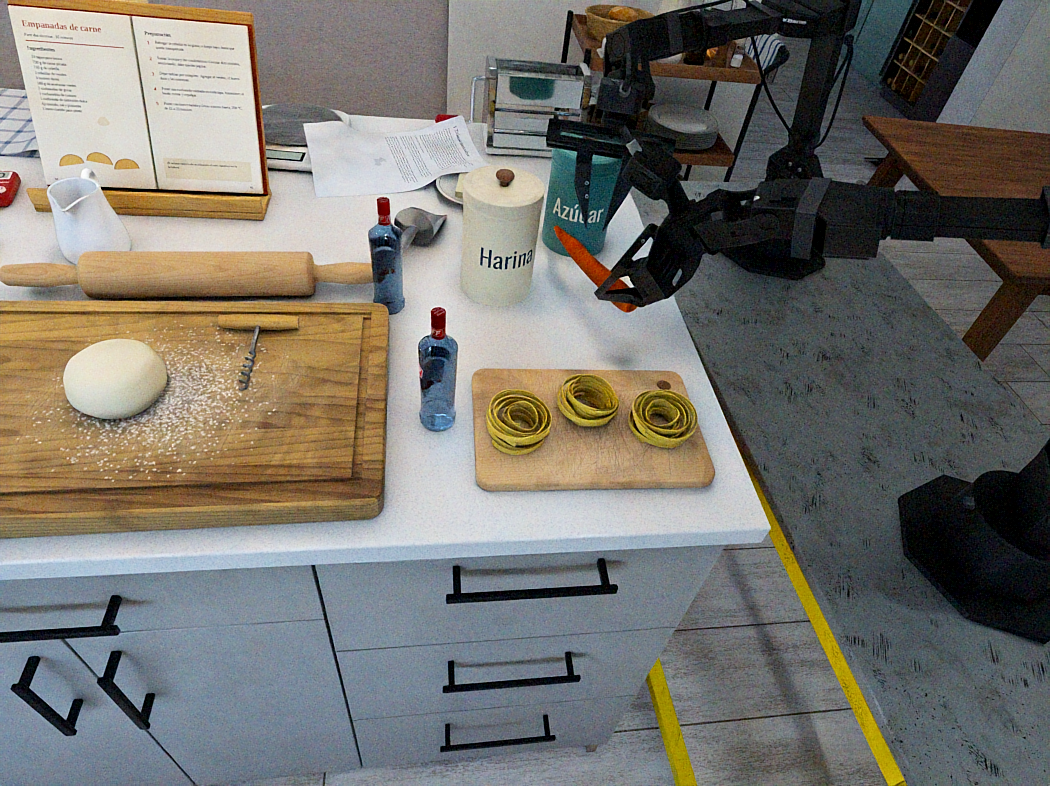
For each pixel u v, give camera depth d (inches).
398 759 45.54
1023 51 108.26
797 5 33.66
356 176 42.69
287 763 43.21
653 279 25.68
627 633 35.06
